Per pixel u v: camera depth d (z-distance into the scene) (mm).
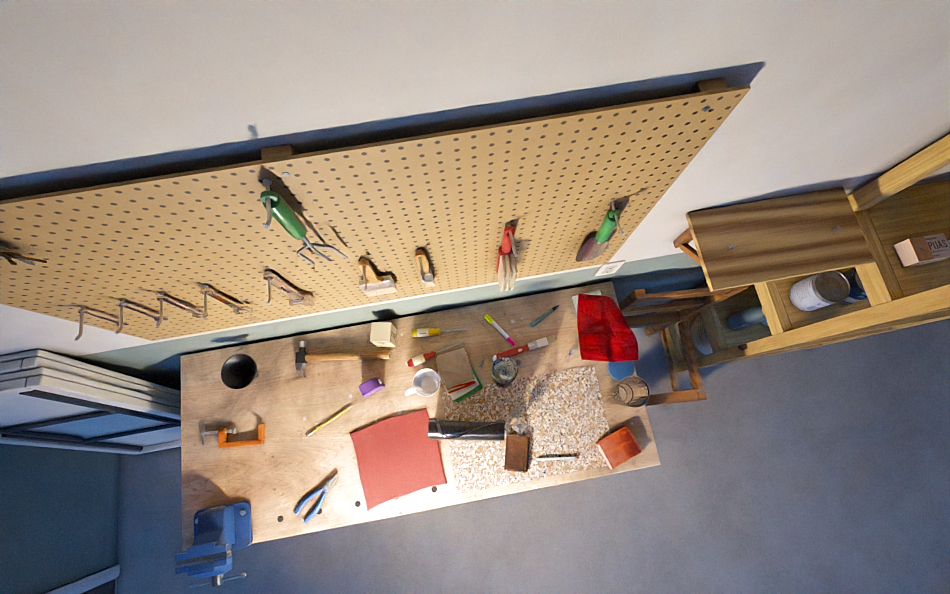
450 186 738
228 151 599
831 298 1401
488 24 479
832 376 2387
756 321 1773
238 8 414
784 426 2321
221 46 448
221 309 1113
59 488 1934
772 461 2278
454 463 1441
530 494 2237
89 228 669
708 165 889
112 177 608
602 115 626
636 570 2151
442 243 961
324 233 819
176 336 1261
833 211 1108
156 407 1615
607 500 2230
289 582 2137
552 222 957
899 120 850
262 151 600
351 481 1430
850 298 1482
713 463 2275
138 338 1303
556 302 1581
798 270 1069
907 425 2323
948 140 925
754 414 2337
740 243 1086
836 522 2206
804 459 2280
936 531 2196
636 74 596
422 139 606
